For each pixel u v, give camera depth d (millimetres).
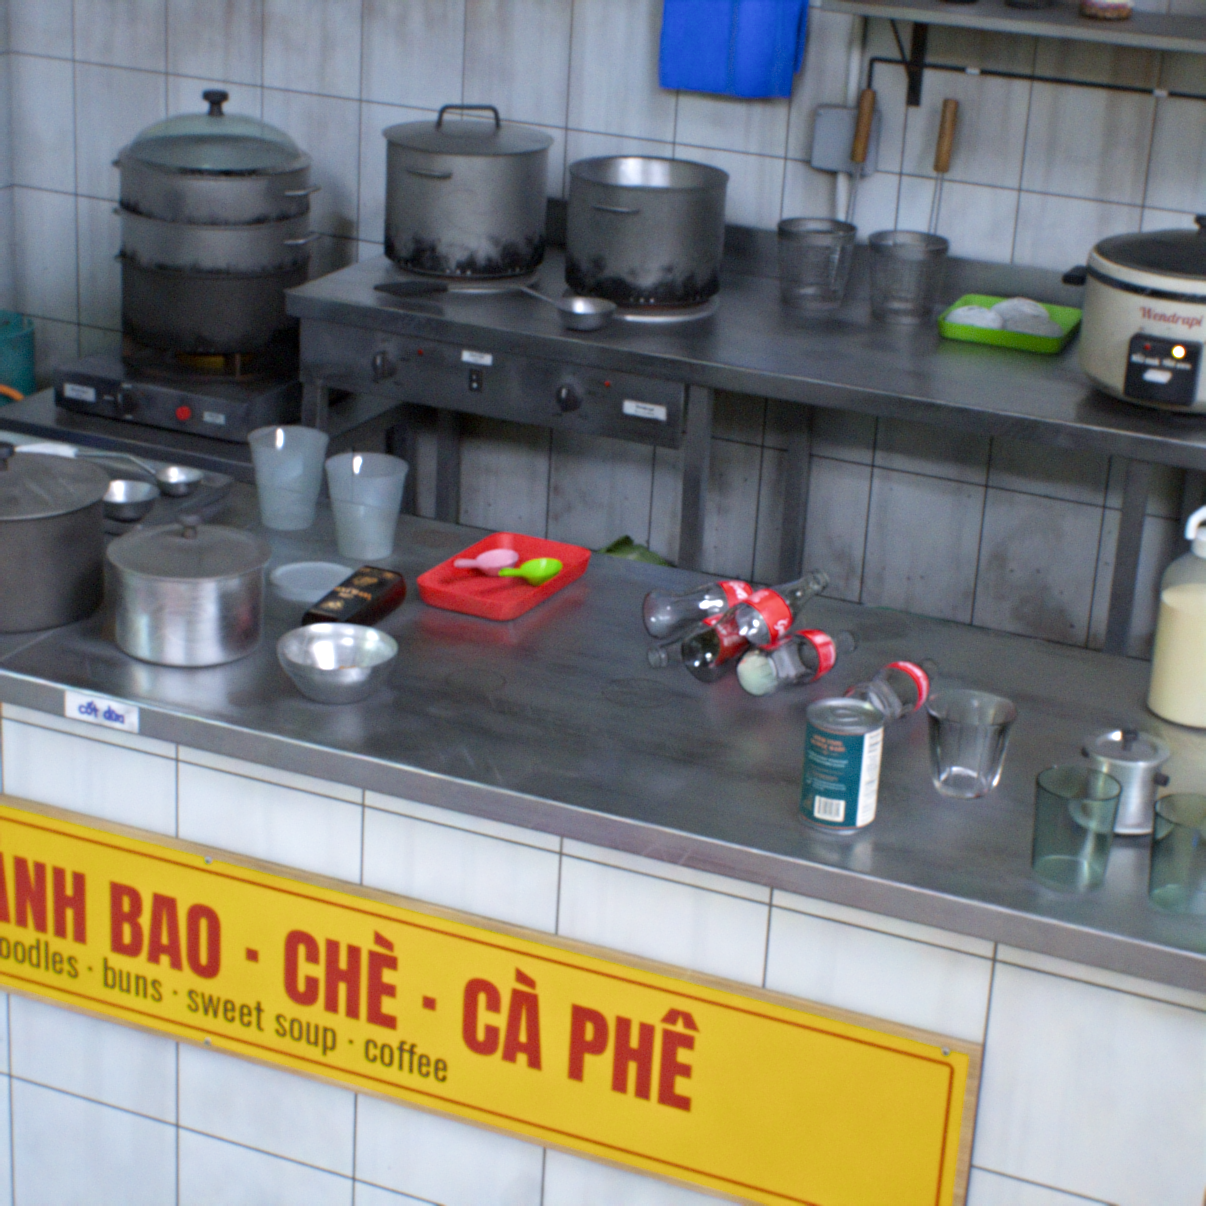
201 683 2537
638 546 4513
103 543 2703
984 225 4304
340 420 4592
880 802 2366
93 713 2512
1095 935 2160
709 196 4129
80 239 5025
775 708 2556
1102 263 3782
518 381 4102
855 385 3869
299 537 2942
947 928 2213
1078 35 3910
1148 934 2155
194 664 2568
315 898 2487
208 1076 2619
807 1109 2337
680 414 4007
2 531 2584
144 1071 2651
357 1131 2564
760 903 2302
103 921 2602
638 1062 2395
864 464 4517
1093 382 3862
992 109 4241
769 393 3924
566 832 2337
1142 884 2240
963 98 4254
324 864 2481
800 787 2317
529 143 4258
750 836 2286
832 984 2298
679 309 4182
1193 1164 2210
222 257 4414
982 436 4416
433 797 2383
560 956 2394
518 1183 2503
